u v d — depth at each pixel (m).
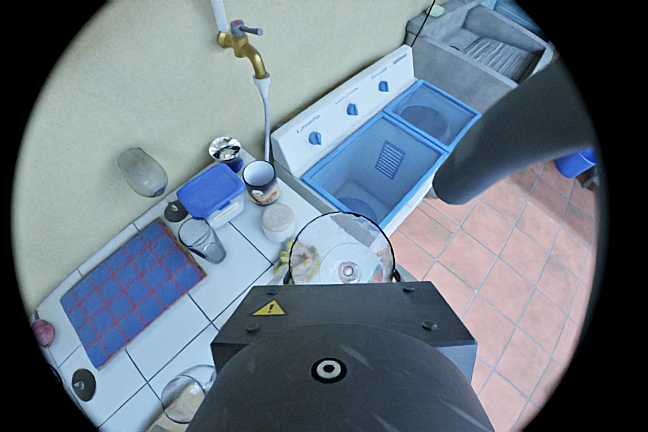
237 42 0.471
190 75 0.542
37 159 0.395
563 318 1.357
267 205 0.688
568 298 1.413
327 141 0.883
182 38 0.473
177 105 0.568
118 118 0.482
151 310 0.556
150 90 0.497
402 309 0.127
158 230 0.643
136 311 0.553
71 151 0.445
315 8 0.664
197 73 0.552
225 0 0.480
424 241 1.582
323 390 0.052
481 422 0.052
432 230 1.617
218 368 0.112
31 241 0.469
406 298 0.137
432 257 1.538
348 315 0.126
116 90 0.444
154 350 0.538
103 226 0.613
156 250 0.620
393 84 1.005
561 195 1.764
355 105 0.862
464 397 0.058
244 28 0.442
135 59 0.433
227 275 0.619
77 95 0.393
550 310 1.384
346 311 0.129
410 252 1.549
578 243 1.584
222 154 0.727
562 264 1.518
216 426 0.050
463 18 1.385
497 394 1.192
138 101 0.492
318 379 0.055
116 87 0.440
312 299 0.144
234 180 0.611
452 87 1.131
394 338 0.072
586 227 1.642
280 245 0.655
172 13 0.425
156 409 0.484
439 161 0.853
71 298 0.556
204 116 0.646
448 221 1.647
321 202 0.813
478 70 0.993
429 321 0.111
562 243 1.584
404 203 0.777
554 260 1.528
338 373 0.056
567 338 1.300
